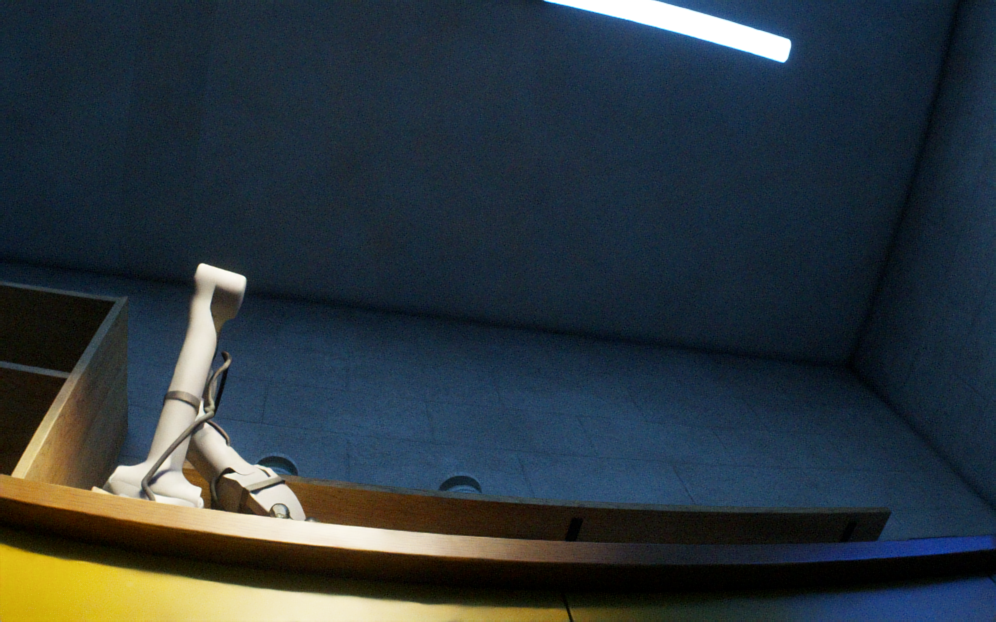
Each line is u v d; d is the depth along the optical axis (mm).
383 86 2522
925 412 2710
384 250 2738
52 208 2491
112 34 2307
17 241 2511
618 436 2323
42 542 689
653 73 2630
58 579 652
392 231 2716
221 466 1146
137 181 2510
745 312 3047
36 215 2489
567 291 2898
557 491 1999
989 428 2363
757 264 2973
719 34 2534
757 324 3077
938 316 2712
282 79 2462
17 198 2453
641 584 834
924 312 2795
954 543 948
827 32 2650
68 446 1295
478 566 788
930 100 2810
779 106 2737
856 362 3186
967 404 2492
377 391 2288
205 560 741
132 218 2555
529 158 2687
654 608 809
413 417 2197
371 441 2041
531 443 2194
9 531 687
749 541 1762
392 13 2433
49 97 2345
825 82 2724
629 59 2600
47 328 1658
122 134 2440
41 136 2389
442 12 2455
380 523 1581
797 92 2725
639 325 2997
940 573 935
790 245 2963
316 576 758
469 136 2628
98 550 706
